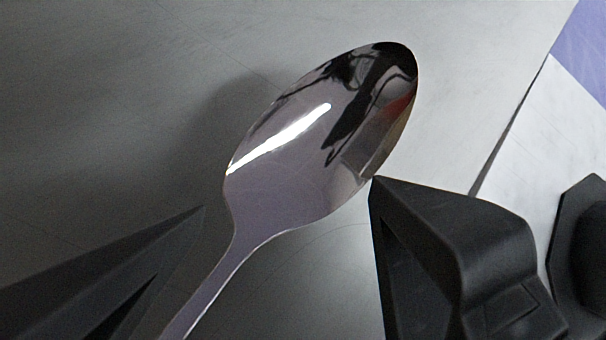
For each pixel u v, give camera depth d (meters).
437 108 0.199
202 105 0.126
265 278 0.117
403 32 0.205
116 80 0.113
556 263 0.355
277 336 0.114
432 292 0.077
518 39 0.287
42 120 0.099
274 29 0.155
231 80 0.135
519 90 0.259
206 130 0.123
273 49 0.151
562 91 0.517
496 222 0.068
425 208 0.076
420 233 0.069
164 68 0.123
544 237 0.368
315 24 0.169
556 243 0.367
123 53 0.117
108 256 0.054
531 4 0.328
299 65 0.155
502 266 0.059
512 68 0.264
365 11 0.193
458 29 0.240
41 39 0.106
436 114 0.196
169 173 0.112
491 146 0.215
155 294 0.064
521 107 0.434
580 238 0.384
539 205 0.383
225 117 0.129
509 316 0.053
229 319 0.108
